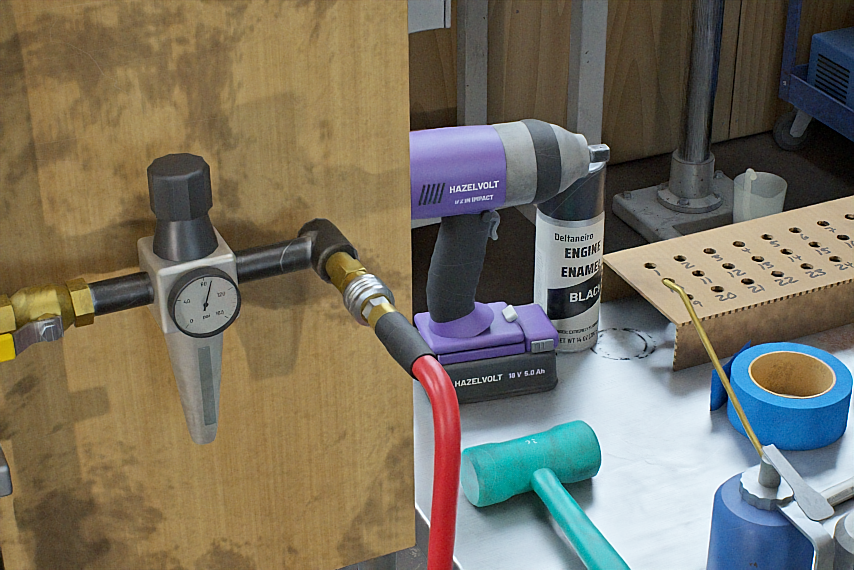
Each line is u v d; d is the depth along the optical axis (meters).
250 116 1.046
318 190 1.094
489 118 3.702
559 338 1.601
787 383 1.536
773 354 1.518
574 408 1.524
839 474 1.431
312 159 1.081
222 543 1.202
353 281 0.994
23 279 1.032
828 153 3.987
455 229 1.458
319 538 1.240
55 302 0.977
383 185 1.114
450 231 1.461
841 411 1.459
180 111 1.023
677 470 1.438
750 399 1.459
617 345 1.621
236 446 1.165
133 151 1.022
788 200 3.767
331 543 1.248
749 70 3.960
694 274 1.730
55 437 1.097
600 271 1.586
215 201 1.064
